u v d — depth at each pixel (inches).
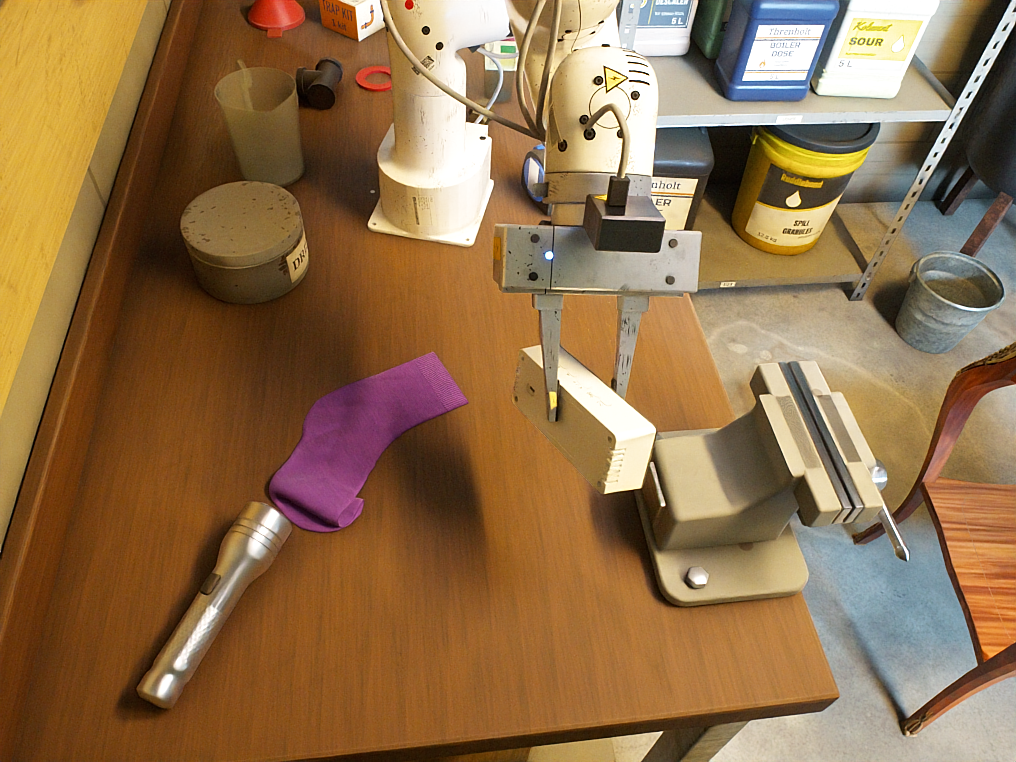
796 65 64.98
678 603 25.34
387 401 30.23
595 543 26.88
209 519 26.79
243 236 31.85
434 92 31.51
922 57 82.64
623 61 20.20
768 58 64.29
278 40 47.40
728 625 25.22
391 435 29.24
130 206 34.31
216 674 23.51
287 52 46.54
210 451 28.53
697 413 30.65
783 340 82.19
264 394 30.29
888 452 73.59
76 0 29.58
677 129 75.54
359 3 46.29
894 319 84.96
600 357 32.28
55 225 26.72
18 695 22.26
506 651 24.37
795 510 24.97
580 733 23.39
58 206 27.04
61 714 22.56
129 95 37.37
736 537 25.93
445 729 22.82
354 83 44.67
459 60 31.99
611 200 18.95
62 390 27.05
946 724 57.91
